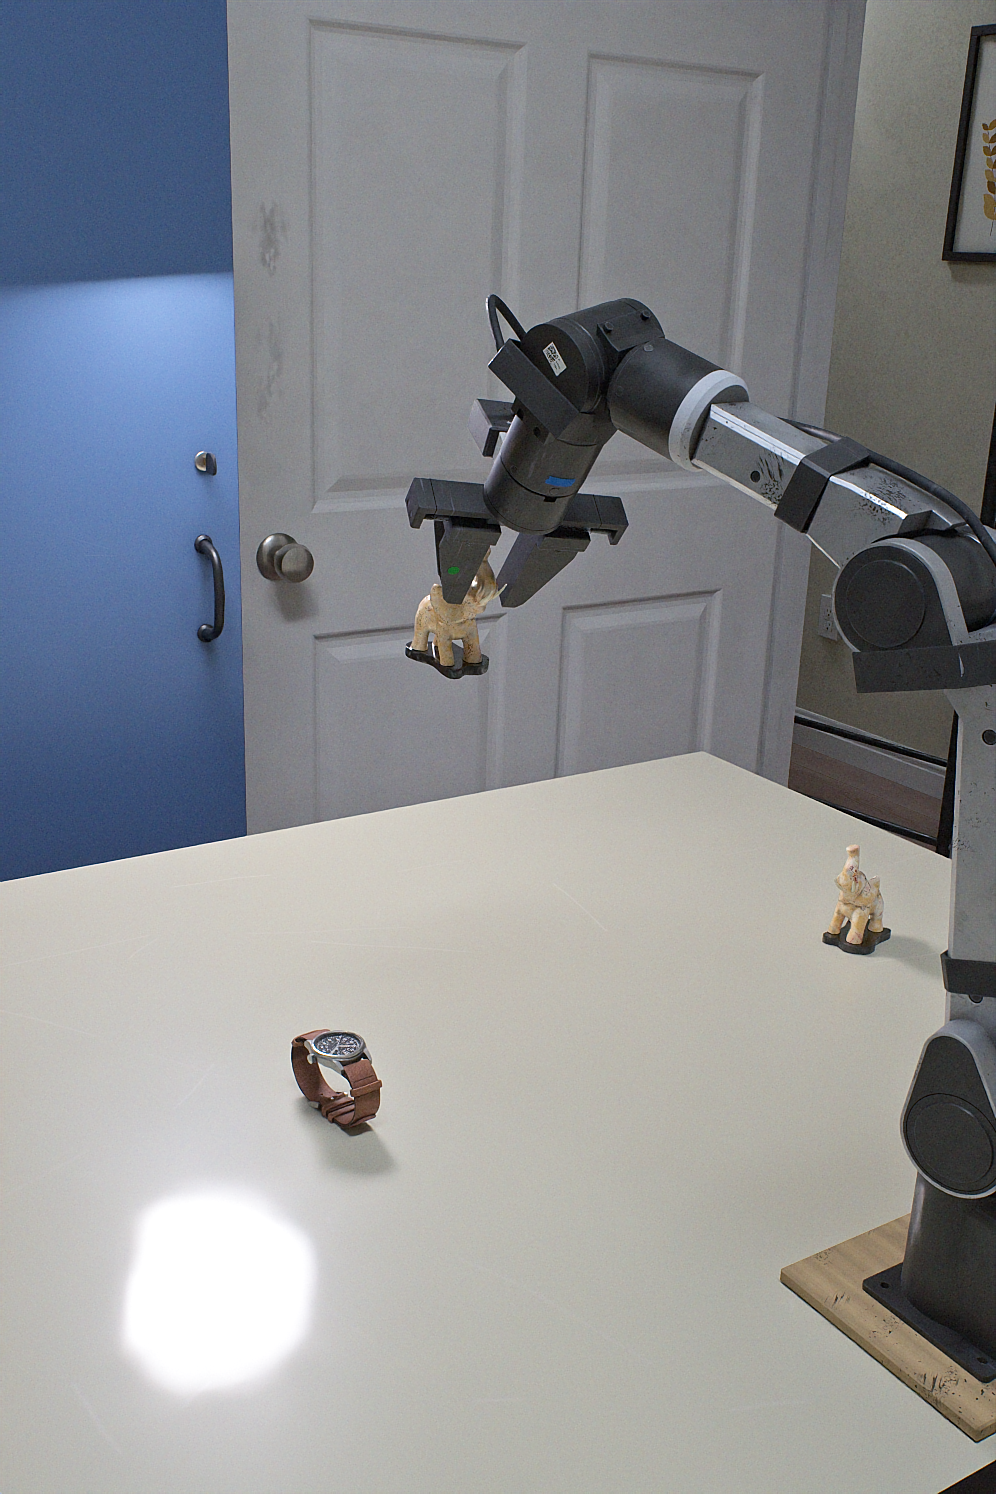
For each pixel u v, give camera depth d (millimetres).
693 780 1718
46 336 1485
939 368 3798
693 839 1543
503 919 1342
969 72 3574
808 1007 1202
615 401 853
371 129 1972
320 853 1475
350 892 1388
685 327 2339
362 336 2048
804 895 1415
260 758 2145
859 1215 941
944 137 3685
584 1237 911
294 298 1978
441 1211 931
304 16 1882
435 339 2109
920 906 1399
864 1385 799
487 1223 921
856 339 4010
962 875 770
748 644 2603
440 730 2303
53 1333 817
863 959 1288
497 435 996
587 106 2140
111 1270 868
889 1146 1016
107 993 1187
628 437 2339
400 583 2189
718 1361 813
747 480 812
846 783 4086
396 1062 1100
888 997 1223
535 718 2395
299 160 1930
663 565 2449
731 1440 759
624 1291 865
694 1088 1079
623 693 2482
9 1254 879
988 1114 767
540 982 1228
